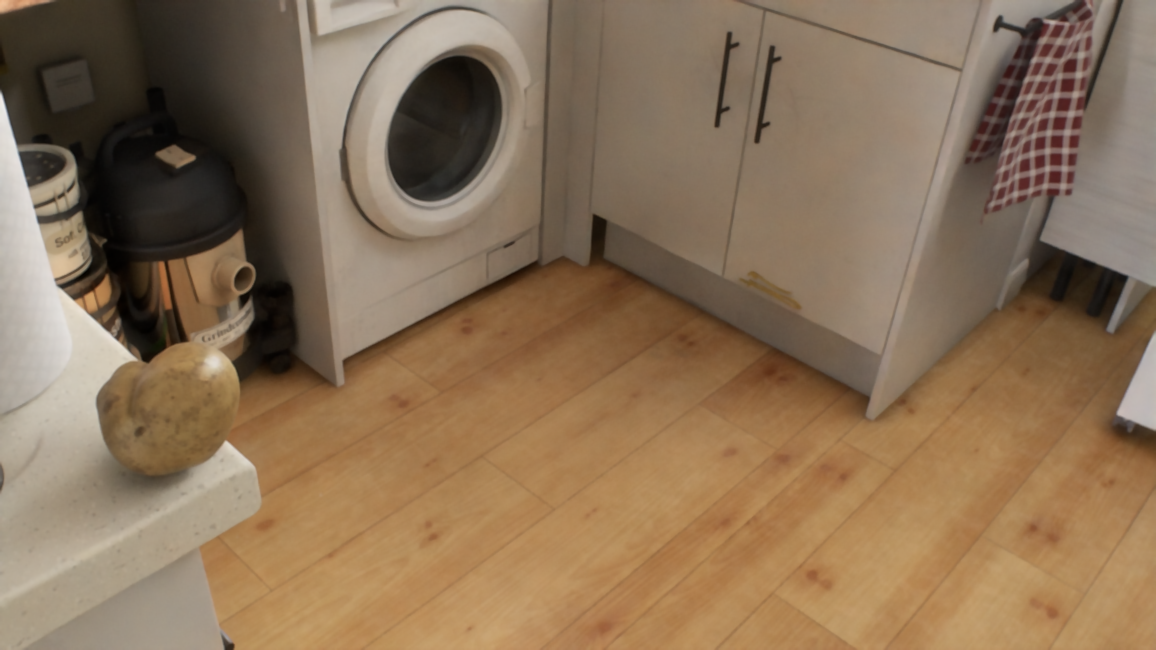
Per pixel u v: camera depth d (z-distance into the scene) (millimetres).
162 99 1879
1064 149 1789
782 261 2016
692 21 1934
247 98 1826
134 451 523
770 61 1806
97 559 512
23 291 572
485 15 1929
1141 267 2189
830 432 1985
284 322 2011
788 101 1856
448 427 1959
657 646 1563
